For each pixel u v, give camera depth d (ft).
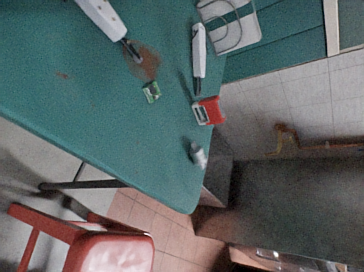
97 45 0.940
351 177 4.439
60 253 2.873
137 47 1.149
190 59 1.613
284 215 4.707
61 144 0.781
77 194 3.145
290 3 2.520
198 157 1.422
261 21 2.772
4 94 0.647
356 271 8.771
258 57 3.210
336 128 4.057
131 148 1.040
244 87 3.798
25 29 0.712
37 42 0.739
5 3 0.673
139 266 2.115
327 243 4.047
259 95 3.864
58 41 0.799
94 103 0.898
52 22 0.788
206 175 5.896
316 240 4.161
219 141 5.407
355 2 2.383
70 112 0.809
